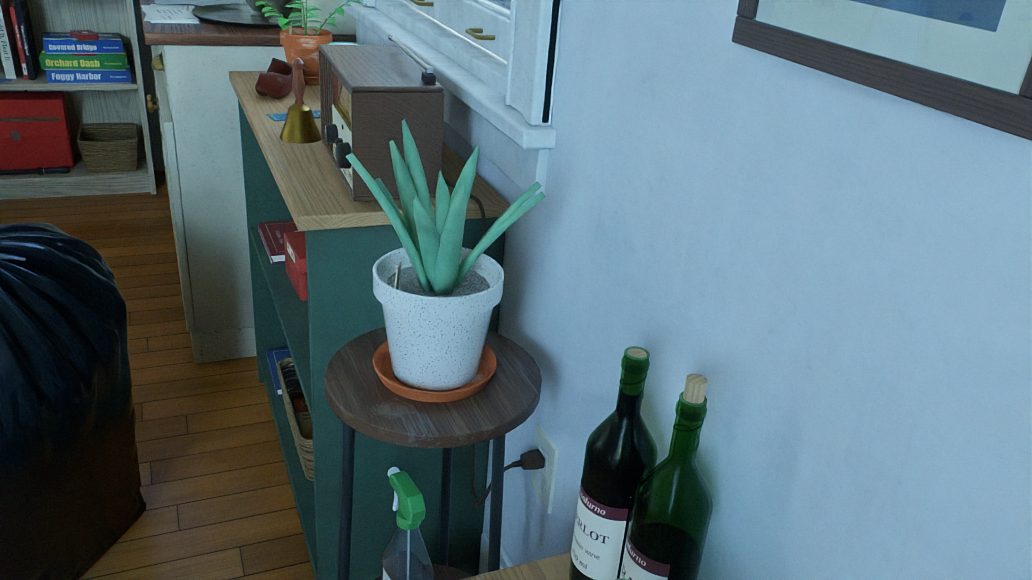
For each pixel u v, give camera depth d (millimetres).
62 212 3108
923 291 598
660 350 931
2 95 3135
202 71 1971
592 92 1012
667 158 877
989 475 565
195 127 2018
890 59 577
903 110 597
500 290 1022
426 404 1028
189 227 2116
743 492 819
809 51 644
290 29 1794
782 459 759
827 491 710
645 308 950
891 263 621
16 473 1325
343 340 1286
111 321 1498
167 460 1913
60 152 3245
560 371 1184
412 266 1084
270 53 2011
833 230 671
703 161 820
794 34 657
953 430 587
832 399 693
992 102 509
